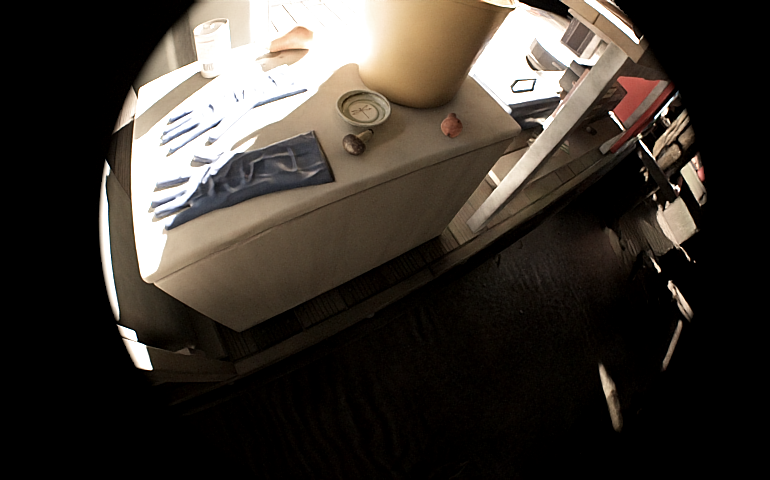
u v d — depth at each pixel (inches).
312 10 65.54
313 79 20.57
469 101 23.58
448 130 20.21
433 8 13.43
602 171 65.35
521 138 40.23
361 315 33.87
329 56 22.45
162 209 12.86
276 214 15.05
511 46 81.14
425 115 21.27
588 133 47.81
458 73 18.81
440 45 15.87
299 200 15.70
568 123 23.80
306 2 67.92
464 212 44.29
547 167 38.82
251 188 14.94
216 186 14.46
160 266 11.88
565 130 24.41
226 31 16.34
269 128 17.47
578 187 58.96
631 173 97.47
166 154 14.72
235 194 14.53
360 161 17.87
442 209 31.18
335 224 19.84
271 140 17.08
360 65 20.65
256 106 18.00
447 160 21.28
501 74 36.88
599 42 51.21
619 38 14.92
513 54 77.99
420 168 19.82
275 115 18.09
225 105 17.27
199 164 15.08
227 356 27.21
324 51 22.70
